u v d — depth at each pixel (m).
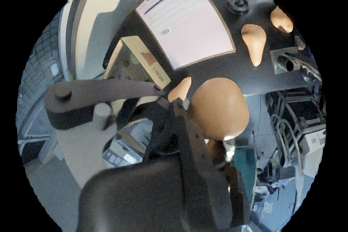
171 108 0.054
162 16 0.163
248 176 0.802
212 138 0.082
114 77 0.452
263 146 1.279
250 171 0.832
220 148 0.085
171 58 0.271
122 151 3.324
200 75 0.280
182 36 0.202
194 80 0.303
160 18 0.170
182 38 0.207
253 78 0.194
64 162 1.080
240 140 1.503
